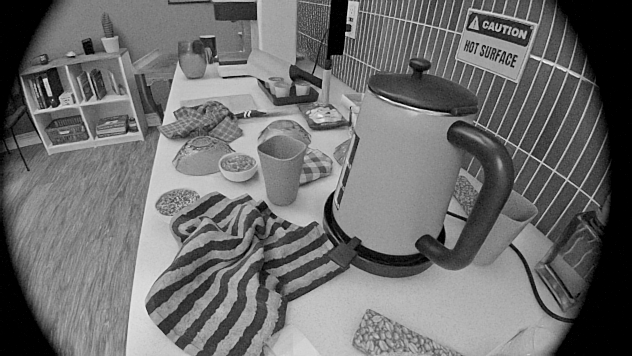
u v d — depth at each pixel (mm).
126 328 1061
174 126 641
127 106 2407
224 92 858
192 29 2259
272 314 273
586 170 326
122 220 1575
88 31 1964
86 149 2218
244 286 281
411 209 288
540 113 385
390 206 292
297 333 274
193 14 2192
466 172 542
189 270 292
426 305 304
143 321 271
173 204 386
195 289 301
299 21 1348
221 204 395
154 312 258
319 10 1102
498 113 458
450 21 516
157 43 2224
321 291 316
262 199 445
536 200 413
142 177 1934
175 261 288
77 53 2022
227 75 970
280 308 268
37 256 1286
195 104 765
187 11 2162
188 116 682
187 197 402
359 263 336
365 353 260
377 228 312
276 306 269
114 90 2198
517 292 316
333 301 306
